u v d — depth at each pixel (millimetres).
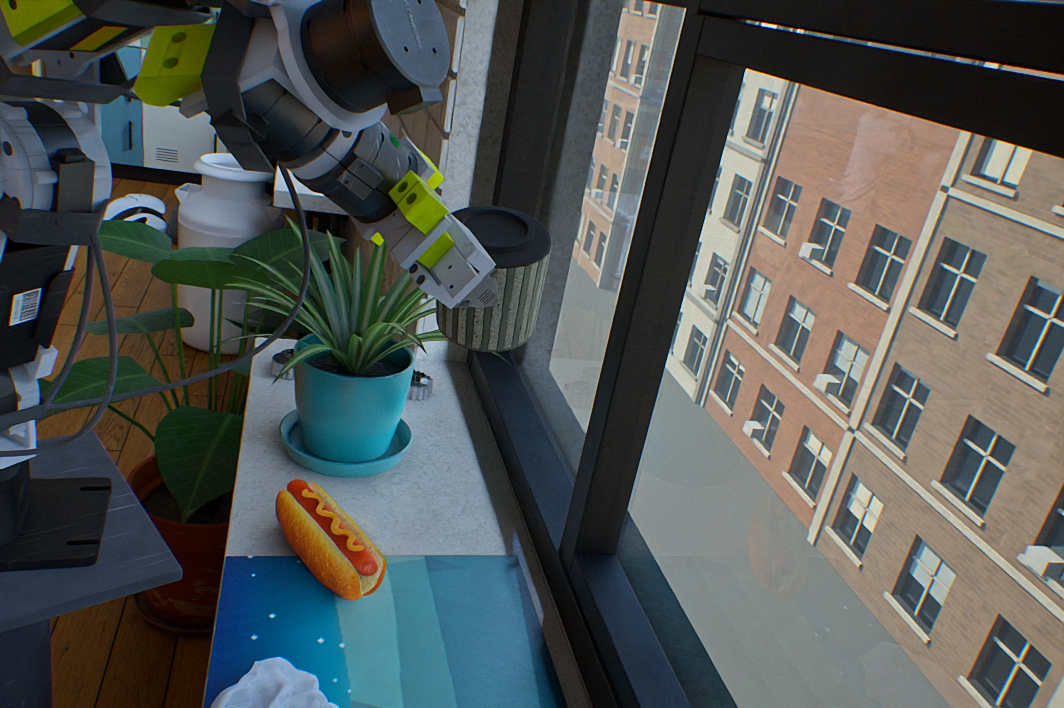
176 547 1656
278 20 434
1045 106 326
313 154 500
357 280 988
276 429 1013
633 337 701
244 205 2784
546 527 865
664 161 649
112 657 1696
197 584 1723
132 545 805
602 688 693
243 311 2873
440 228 513
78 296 3161
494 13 1080
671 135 640
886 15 427
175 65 469
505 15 1084
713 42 586
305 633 725
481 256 521
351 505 901
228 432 1454
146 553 798
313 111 447
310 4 448
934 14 396
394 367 992
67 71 601
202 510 1778
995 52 360
